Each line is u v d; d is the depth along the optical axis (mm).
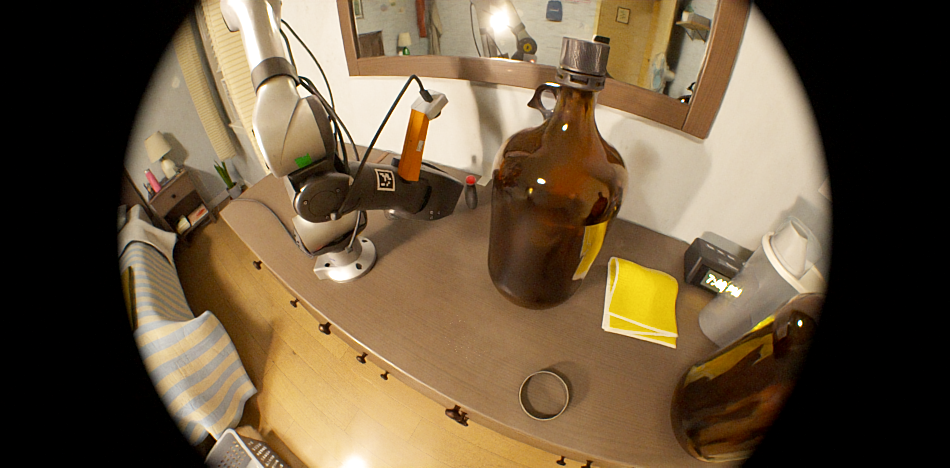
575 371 314
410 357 332
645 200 489
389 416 876
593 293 404
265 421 756
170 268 912
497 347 344
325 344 1083
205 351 613
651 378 292
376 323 367
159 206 1117
